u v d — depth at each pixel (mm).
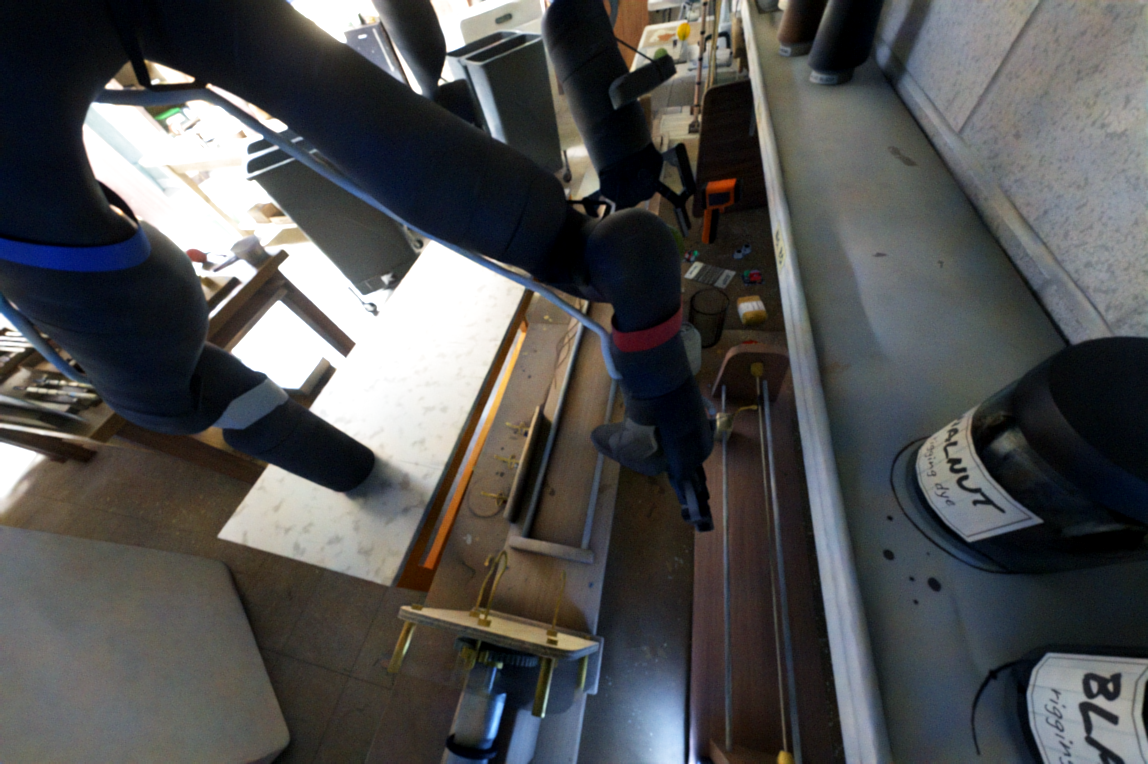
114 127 3854
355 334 2248
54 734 768
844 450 219
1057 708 130
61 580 1002
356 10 4050
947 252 295
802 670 405
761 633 429
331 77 175
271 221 2916
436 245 1054
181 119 4377
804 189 373
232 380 440
